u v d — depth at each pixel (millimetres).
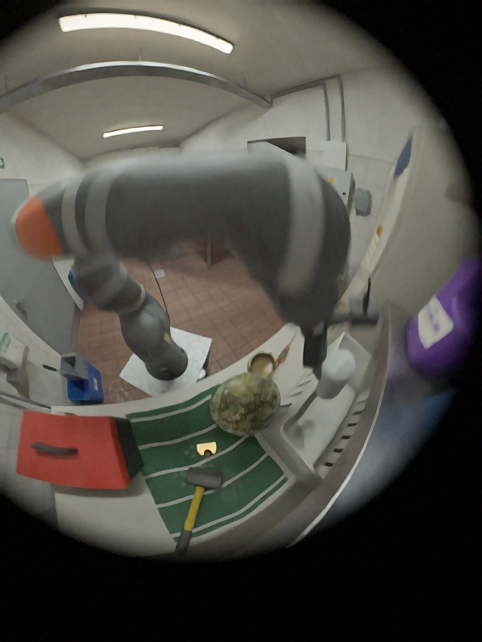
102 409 279
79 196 109
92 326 1585
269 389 237
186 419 291
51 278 1162
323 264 65
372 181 347
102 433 140
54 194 106
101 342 1396
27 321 580
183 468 128
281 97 596
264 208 66
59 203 107
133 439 194
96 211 111
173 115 1513
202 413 309
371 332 181
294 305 121
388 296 134
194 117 1647
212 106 1219
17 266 592
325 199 55
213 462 142
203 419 288
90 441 108
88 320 1665
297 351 442
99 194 106
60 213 110
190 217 85
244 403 204
